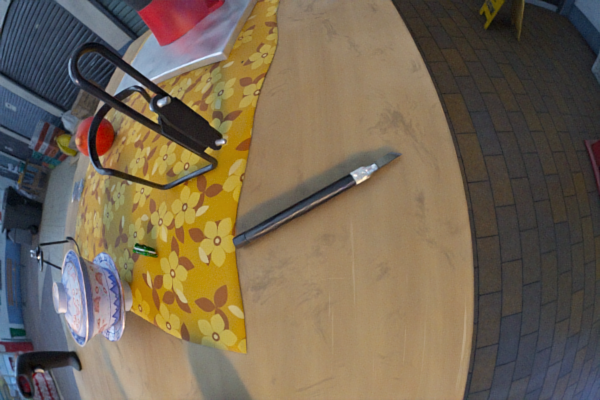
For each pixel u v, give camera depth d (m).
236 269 0.164
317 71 0.192
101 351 0.198
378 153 0.156
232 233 0.173
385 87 0.167
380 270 0.135
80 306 0.119
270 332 0.145
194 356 0.156
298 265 0.152
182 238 0.188
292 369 0.132
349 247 0.145
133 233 0.215
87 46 0.067
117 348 0.188
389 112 0.161
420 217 0.136
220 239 0.175
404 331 0.119
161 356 0.166
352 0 0.213
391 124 0.158
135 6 0.210
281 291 0.151
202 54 0.240
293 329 0.141
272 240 0.163
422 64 0.163
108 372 0.185
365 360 0.121
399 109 0.159
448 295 0.117
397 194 0.144
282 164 0.177
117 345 0.189
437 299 0.119
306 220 0.159
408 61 0.168
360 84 0.175
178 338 0.165
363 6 0.204
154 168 0.229
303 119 0.182
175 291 0.177
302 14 0.228
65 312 0.116
